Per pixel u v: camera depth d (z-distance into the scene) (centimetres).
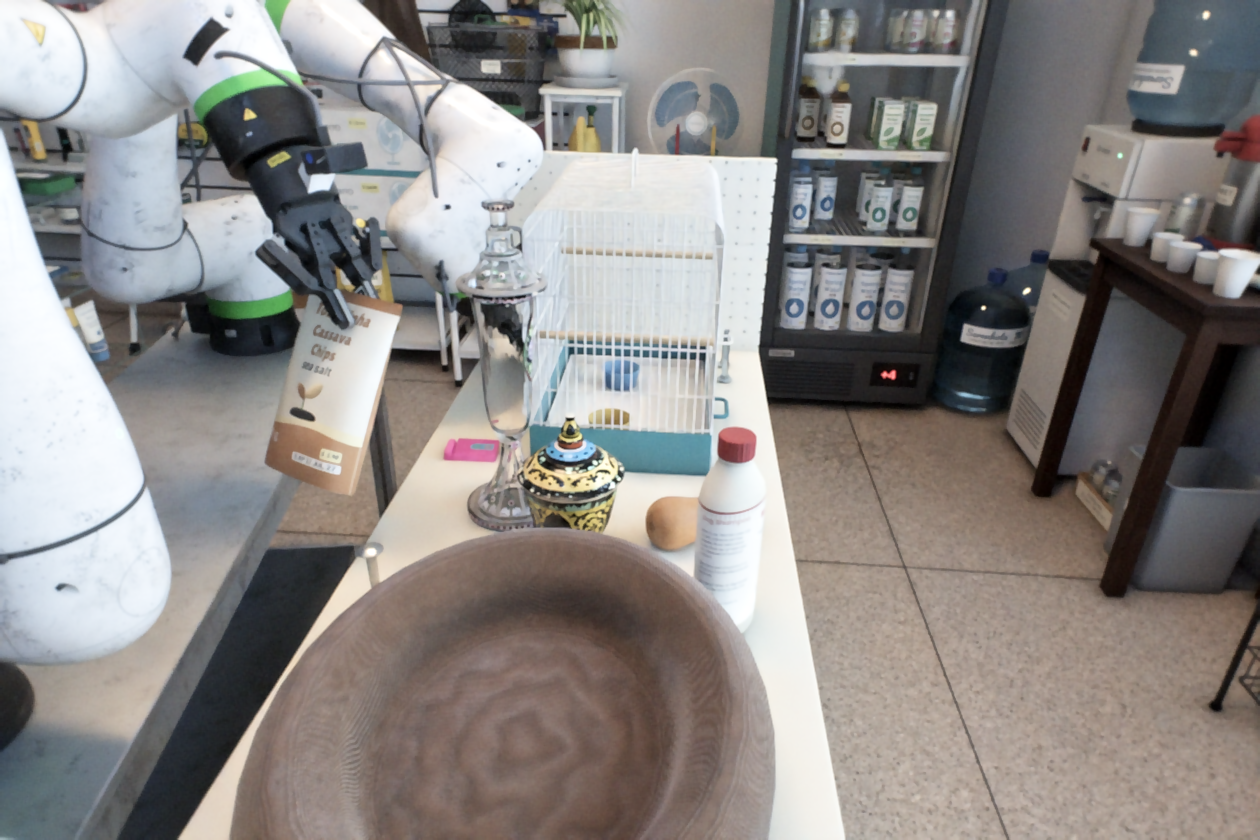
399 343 313.7
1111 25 292.8
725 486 70.7
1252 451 217.3
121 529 56.3
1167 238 191.9
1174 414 180.8
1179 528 196.9
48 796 65.3
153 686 75.4
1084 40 295.3
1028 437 261.3
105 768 67.6
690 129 284.4
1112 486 229.1
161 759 124.5
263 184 80.4
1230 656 186.2
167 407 125.5
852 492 244.0
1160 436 184.1
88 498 53.6
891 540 222.4
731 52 304.0
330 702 57.5
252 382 134.2
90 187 115.7
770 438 114.4
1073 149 311.4
